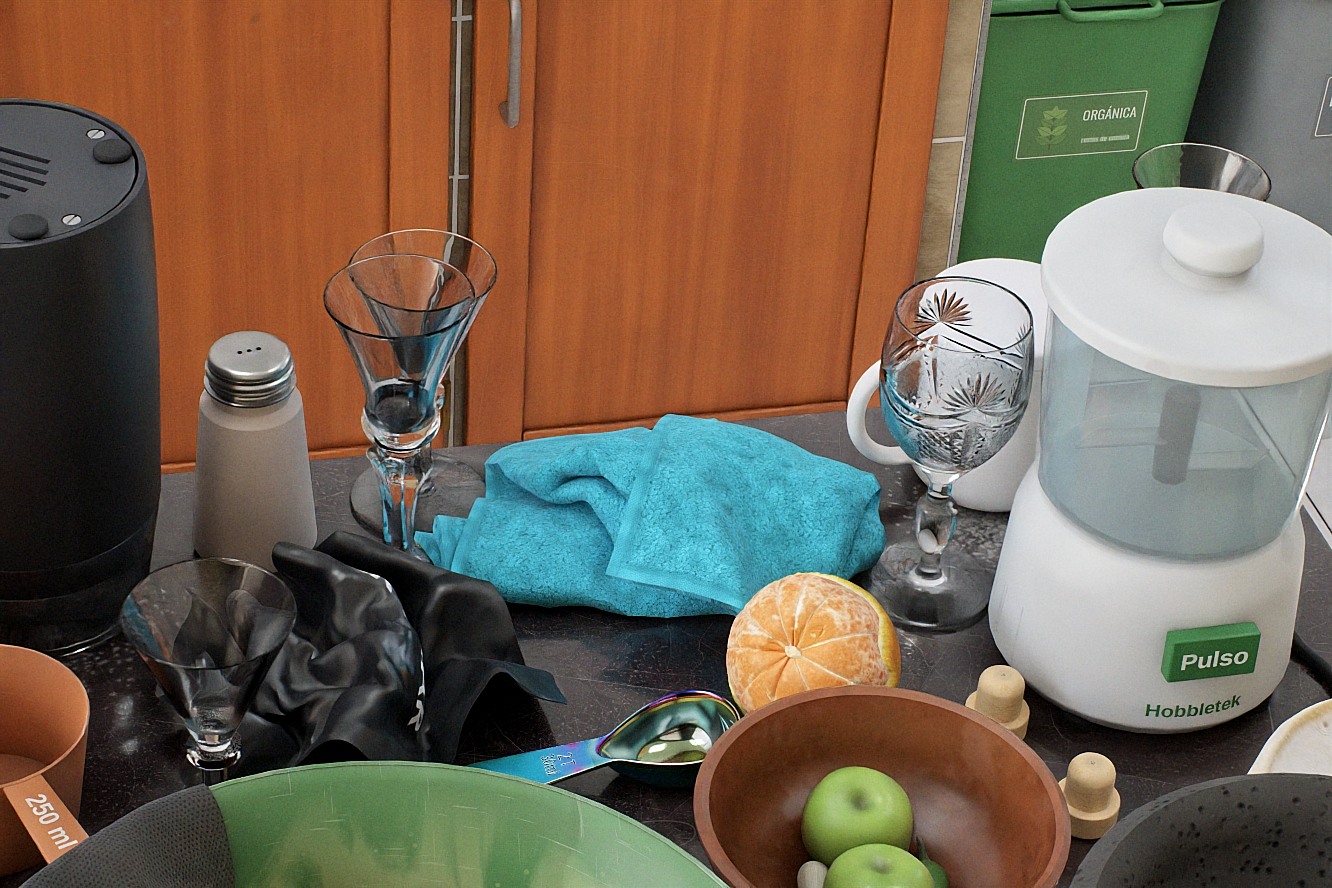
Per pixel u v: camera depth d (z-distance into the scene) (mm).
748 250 2663
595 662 1363
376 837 1147
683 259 2652
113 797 1276
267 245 2545
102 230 1220
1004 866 1243
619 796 1294
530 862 1142
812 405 2776
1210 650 1295
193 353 2592
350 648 1289
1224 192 1320
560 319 2660
